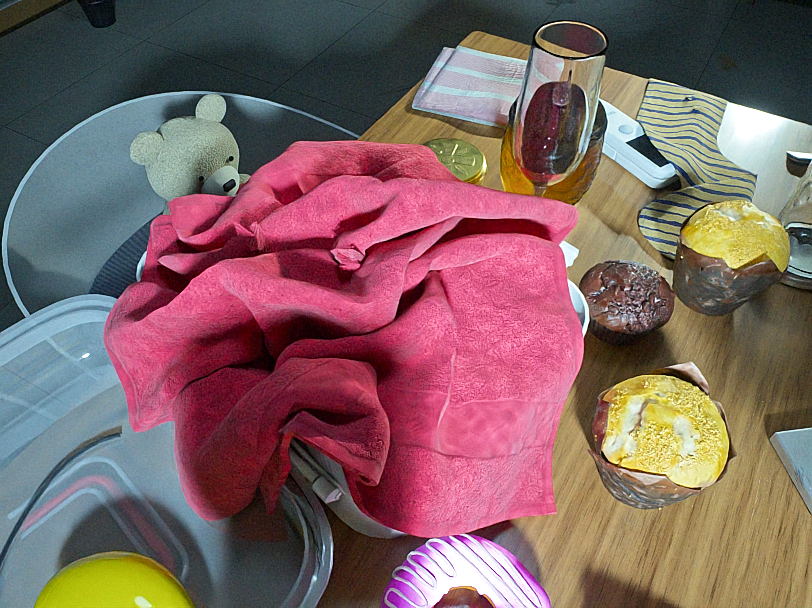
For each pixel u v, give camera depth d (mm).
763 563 429
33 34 2339
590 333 551
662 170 648
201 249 488
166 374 429
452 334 412
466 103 754
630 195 665
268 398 351
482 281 463
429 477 371
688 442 393
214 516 413
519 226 524
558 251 469
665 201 650
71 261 898
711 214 521
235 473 366
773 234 502
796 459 462
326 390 345
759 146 718
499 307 450
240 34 2345
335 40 2319
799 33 2347
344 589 418
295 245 474
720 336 549
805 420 498
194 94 992
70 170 895
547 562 429
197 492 392
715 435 396
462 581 396
